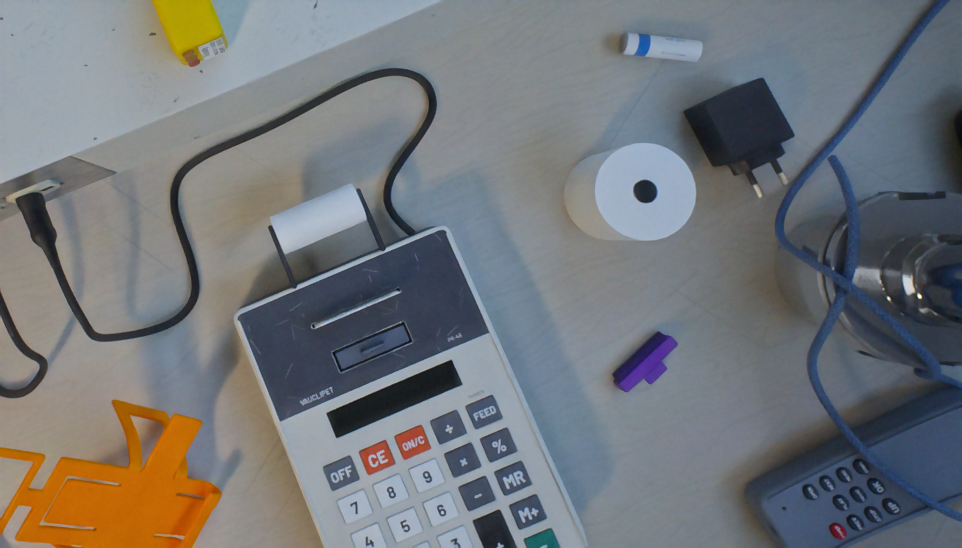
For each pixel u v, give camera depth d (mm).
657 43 549
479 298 510
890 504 517
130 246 555
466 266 553
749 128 529
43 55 444
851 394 545
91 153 458
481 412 503
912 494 512
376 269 511
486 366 506
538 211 556
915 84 561
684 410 545
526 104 561
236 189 558
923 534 539
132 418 546
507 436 501
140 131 453
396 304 509
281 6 446
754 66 562
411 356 507
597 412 545
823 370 546
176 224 551
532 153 559
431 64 564
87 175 519
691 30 565
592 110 561
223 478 543
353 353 506
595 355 548
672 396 545
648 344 541
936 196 482
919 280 453
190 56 413
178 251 555
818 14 565
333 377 506
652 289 551
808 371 505
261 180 558
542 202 556
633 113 560
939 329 470
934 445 521
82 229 557
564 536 498
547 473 501
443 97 562
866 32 564
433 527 499
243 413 546
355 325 508
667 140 559
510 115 561
